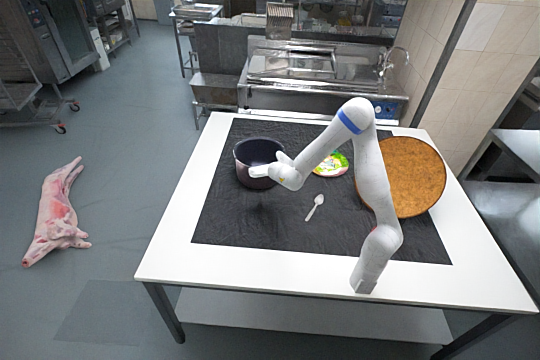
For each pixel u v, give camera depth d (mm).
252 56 2464
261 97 2282
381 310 1590
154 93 3890
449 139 2315
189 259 1124
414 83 2266
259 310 1551
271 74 2190
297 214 1334
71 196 2397
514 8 1671
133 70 4425
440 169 1202
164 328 1667
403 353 1641
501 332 1762
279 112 2359
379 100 2217
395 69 2674
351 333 1489
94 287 1826
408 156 1254
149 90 3948
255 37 2629
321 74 2245
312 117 2360
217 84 2934
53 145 2900
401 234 879
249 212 1325
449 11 1851
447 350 1472
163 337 1631
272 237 1226
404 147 1244
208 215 1297
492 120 2178
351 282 1068
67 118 3292
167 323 1396
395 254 1198
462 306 1053
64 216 2024
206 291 1614
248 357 1581
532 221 1923
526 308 1052
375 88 2215
